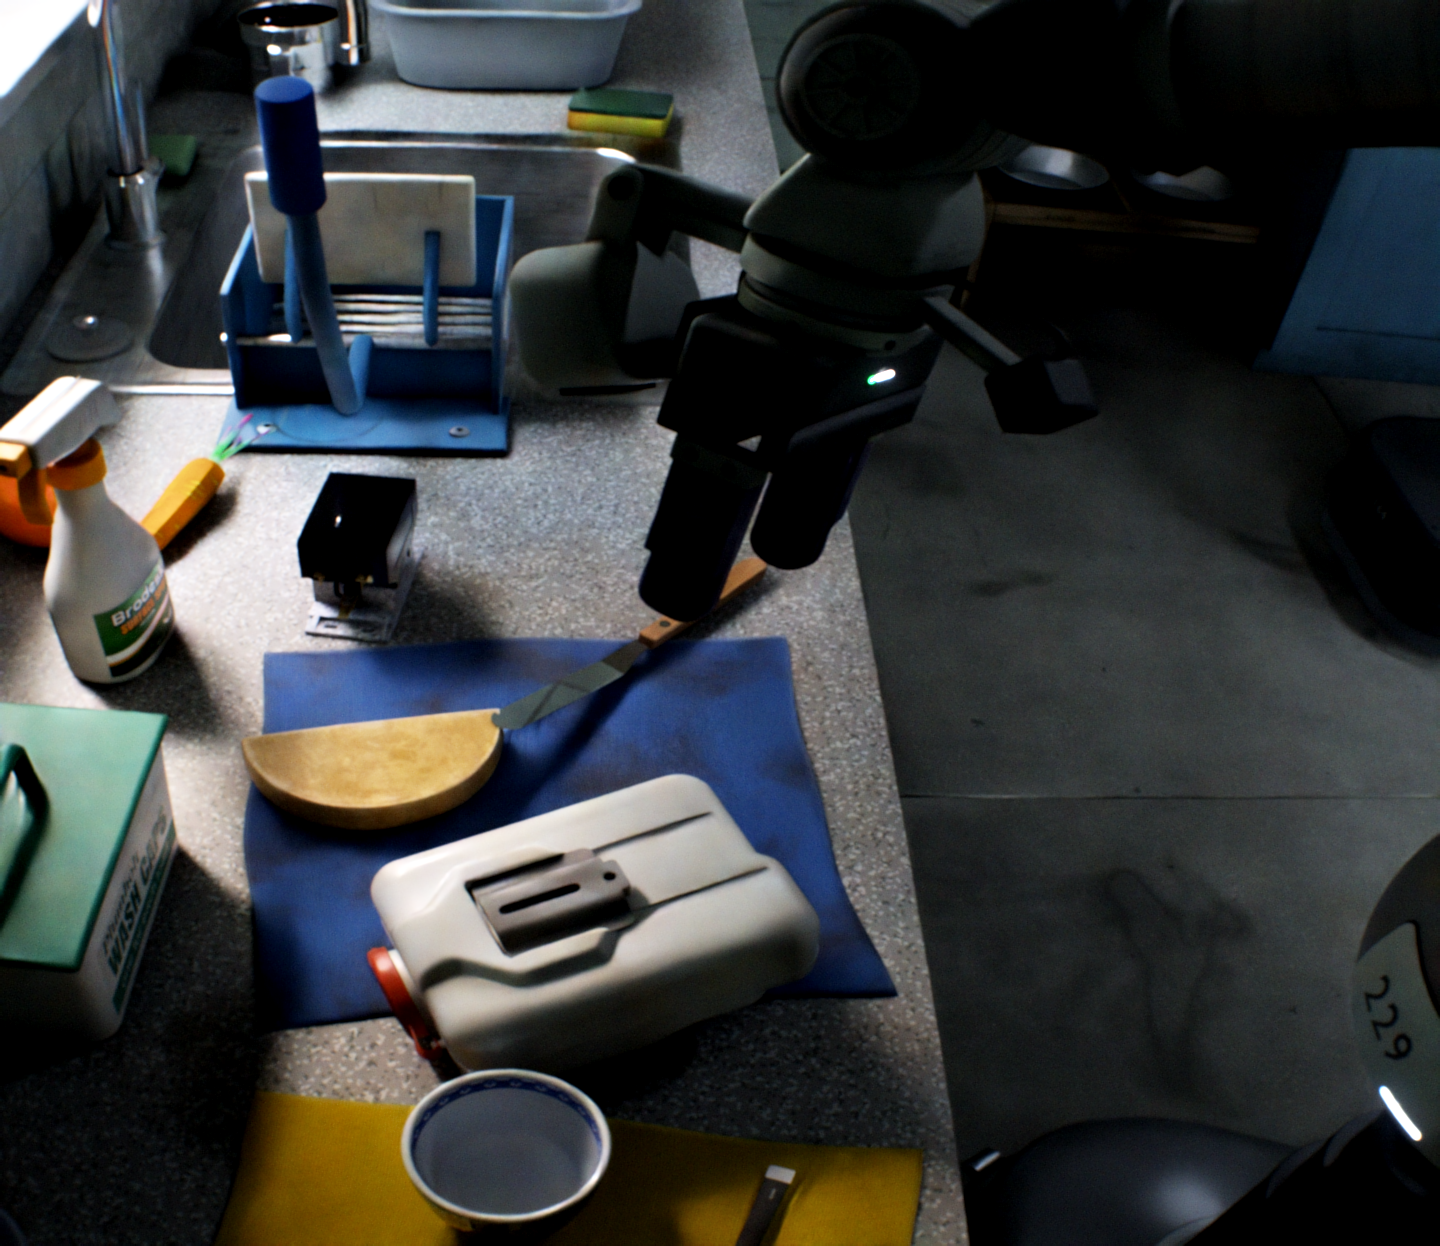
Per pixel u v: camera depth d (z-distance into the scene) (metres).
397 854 0.855
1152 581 2.441
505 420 1.149
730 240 0.544
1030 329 2.992
